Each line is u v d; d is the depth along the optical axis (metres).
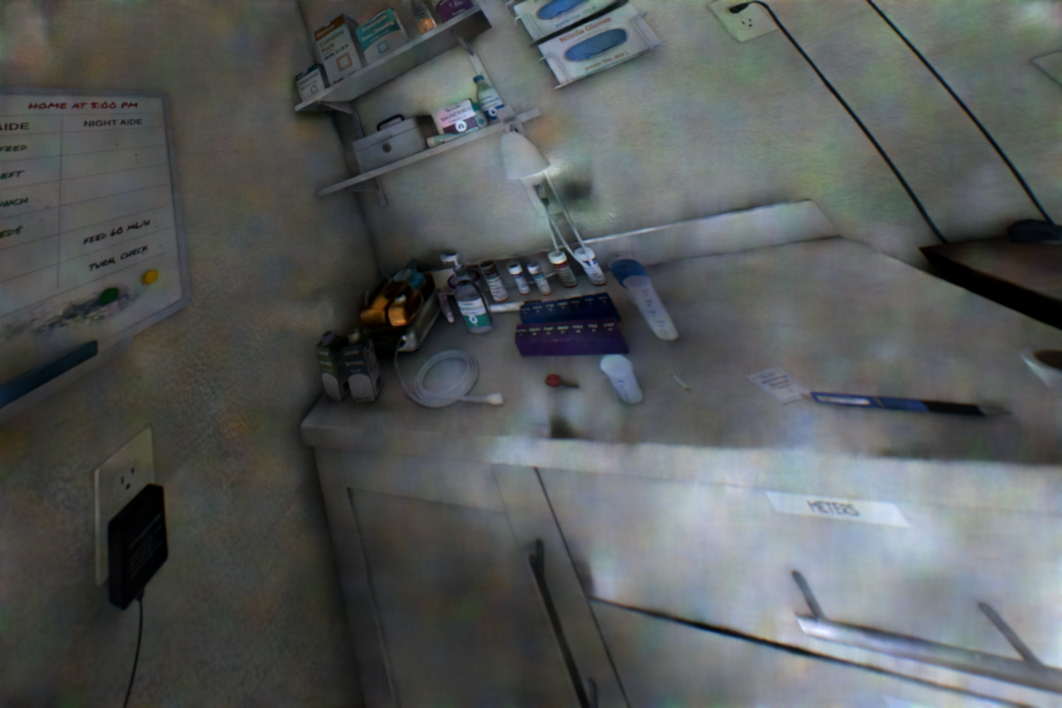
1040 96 0.516
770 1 0.690
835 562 0.309
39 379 0.378
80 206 0.516
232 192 0.759
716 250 0.655
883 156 0.556
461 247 0.948
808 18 0.658
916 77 0.580
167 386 0.508
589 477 0.409
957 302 0.398
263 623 0.473
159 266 0.565
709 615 0.344
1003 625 0.258
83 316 0.461
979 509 0.277
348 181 0.927
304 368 0.703
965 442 0.284
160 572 0.419
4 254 0.430
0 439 0.370
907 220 0.563
